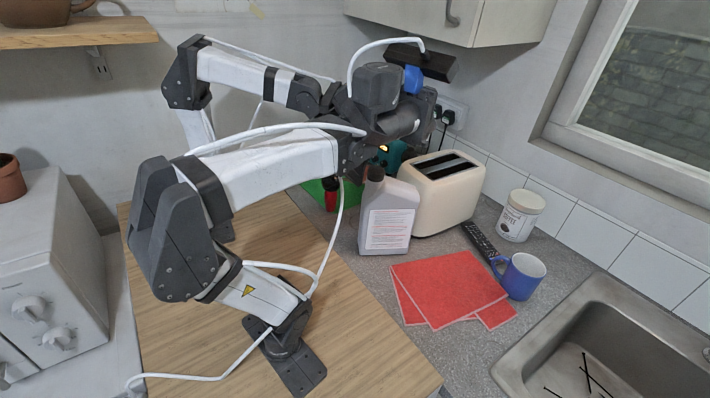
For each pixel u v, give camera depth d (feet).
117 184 3.037
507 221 3.058
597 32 2.618
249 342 2.009
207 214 1.022
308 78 2.192
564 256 2.999
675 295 2.508
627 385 2.607
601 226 2.806
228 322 2.109
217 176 0.998
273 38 3.144
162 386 1.774
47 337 1.886
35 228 1.905
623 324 2.531
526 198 2.975
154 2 2.495
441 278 2.653
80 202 2.667
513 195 3.003
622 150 2.708
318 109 2.134
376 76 1.354
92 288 2.232
